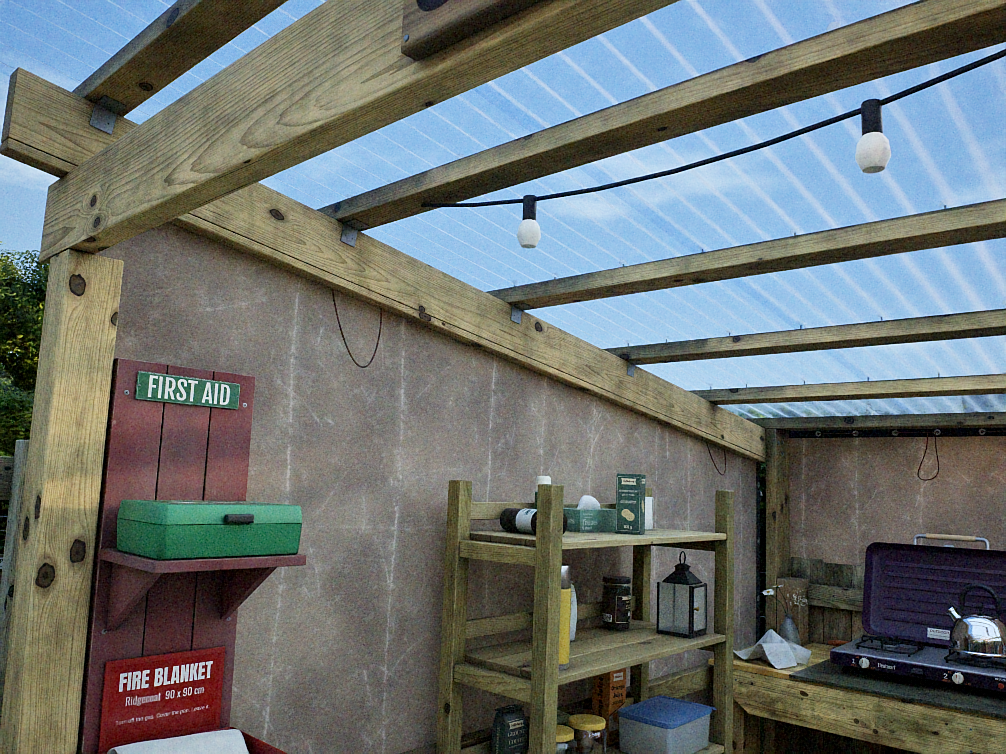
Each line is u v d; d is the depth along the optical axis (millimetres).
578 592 2459
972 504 2996
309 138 853
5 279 22562
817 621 3309
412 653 1951
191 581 1441
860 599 3163
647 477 2793
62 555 1284
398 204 1672
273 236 1669
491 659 1904
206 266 1611
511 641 2218
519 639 2243
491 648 2030
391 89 742
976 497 2990
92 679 1303
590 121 1319
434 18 672
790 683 2703
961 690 2539
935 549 2977
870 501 3252
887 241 1537
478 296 2125
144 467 1389
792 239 1670
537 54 666
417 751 1910
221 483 1496
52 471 1281
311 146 874
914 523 3128
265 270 1711
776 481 3357
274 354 1714
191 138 1034
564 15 608
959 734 2340
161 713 1378
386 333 1952
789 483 3497
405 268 1939
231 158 948
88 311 1337
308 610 1737
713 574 3103
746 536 3333
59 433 1292
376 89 758
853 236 1581
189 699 1417
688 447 3015
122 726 1327
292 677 1698
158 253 1537
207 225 1559
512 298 2203
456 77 711
